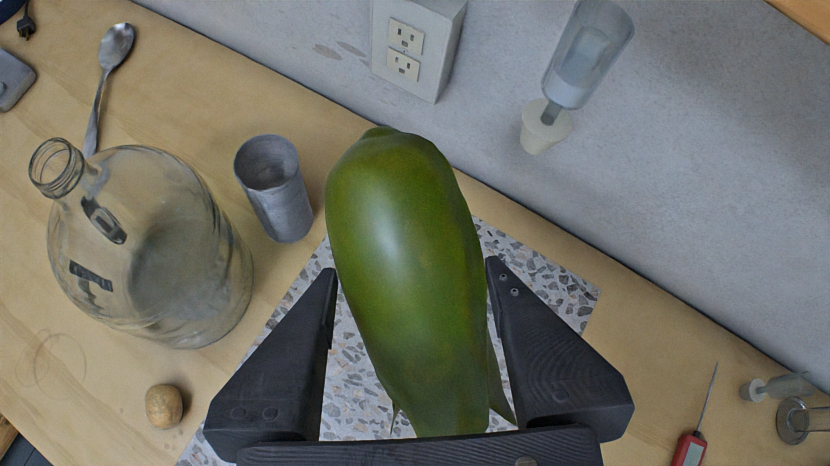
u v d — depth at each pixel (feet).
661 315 1.903
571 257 1.958
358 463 0.391
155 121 2.018
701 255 1.635
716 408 1.780
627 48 1.126
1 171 1.869
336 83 2.008
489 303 1.861
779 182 1.156
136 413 1.600
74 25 2.190
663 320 1.896
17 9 2.202
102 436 1.551
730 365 1.848
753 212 1.310
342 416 1.674
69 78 2.070
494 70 1.464
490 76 1.497
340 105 2.149
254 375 0.501
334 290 0.650
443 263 0.600
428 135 1.983
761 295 1.600
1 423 3.541
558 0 1.121
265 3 1.759
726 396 1.800
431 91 1.542
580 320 1.866
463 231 0.624
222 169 1.964
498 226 1.978
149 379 1.650
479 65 1.480
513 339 0.525
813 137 0.976
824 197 1.087
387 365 0.646
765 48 0.887
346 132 2.068
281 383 0.490
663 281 1.924
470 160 1.974
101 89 1.980
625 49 1.132
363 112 2.097
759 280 1.541
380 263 0.596
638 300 1.918
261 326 1.762
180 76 2.109
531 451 0.388
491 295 0.626
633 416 1.751
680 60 1.060
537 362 0.491
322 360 0.555
